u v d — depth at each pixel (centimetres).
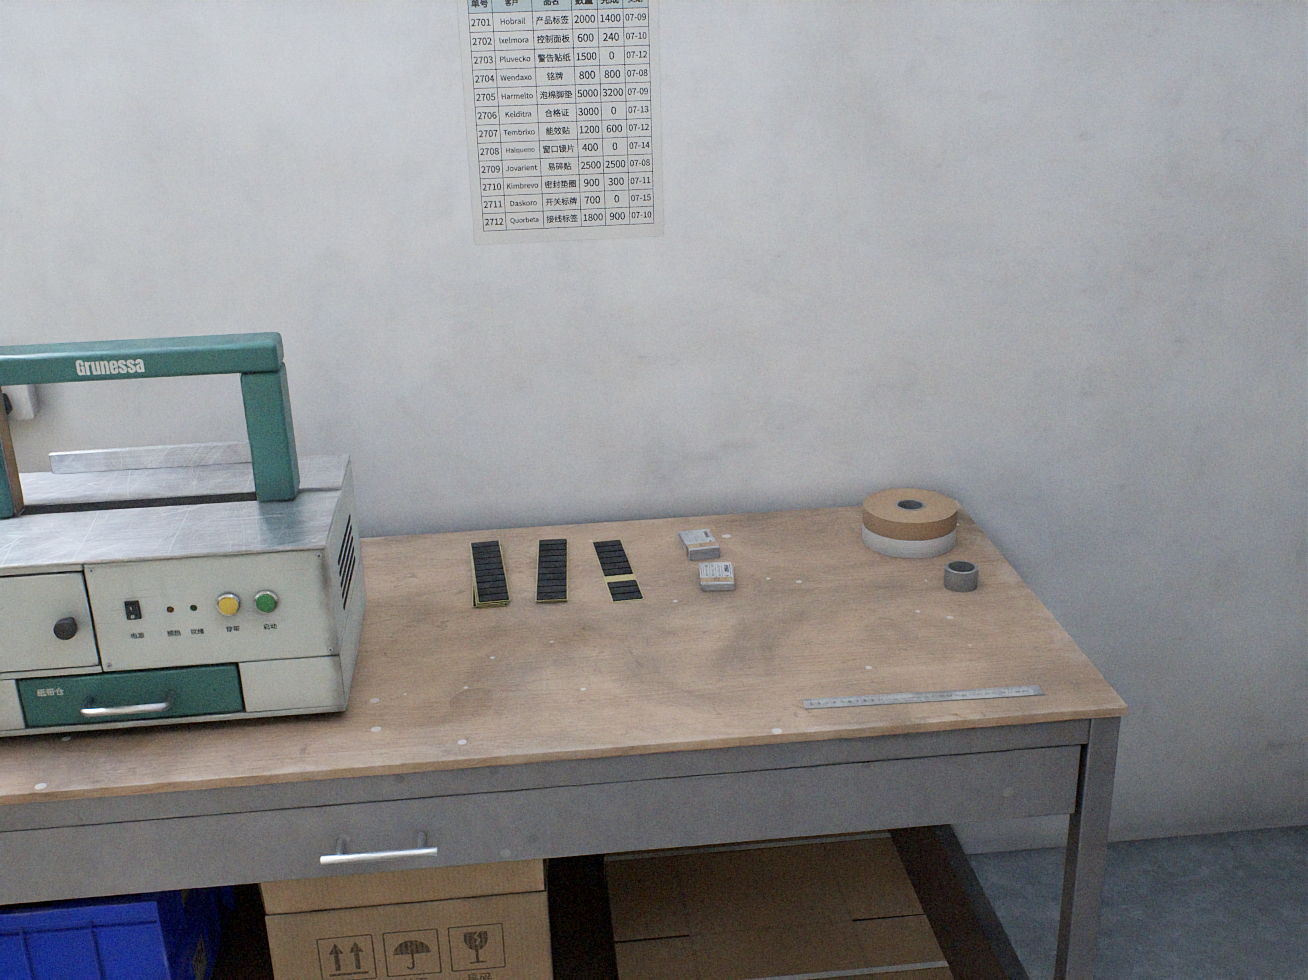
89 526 179.6
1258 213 236.2
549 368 233.0
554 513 242.3
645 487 242.3
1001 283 235.9
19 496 185.4
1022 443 246.8
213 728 181.1
